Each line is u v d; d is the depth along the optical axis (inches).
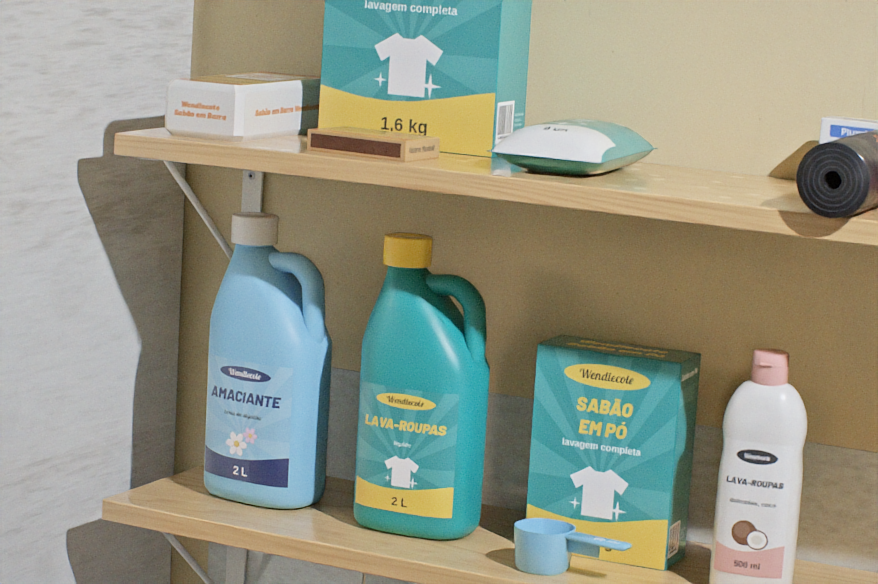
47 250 94.82
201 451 105.37
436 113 93.22
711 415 94.45
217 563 105.68
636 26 93.81
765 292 92.80
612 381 90.54
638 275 95.10
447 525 92.77
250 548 93.35
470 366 92.18
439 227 98.77
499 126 92.75
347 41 94.41
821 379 92.21
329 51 94.79
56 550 97.98
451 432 92.14
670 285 94.55
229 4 101.92
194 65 103.08
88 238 97.32
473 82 92.40
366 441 93.50
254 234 95.94
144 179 100.50
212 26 102.43
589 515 91.62
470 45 92.26
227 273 96.41
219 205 103.38
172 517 94.82
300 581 103.86
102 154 97.44
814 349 92.19
